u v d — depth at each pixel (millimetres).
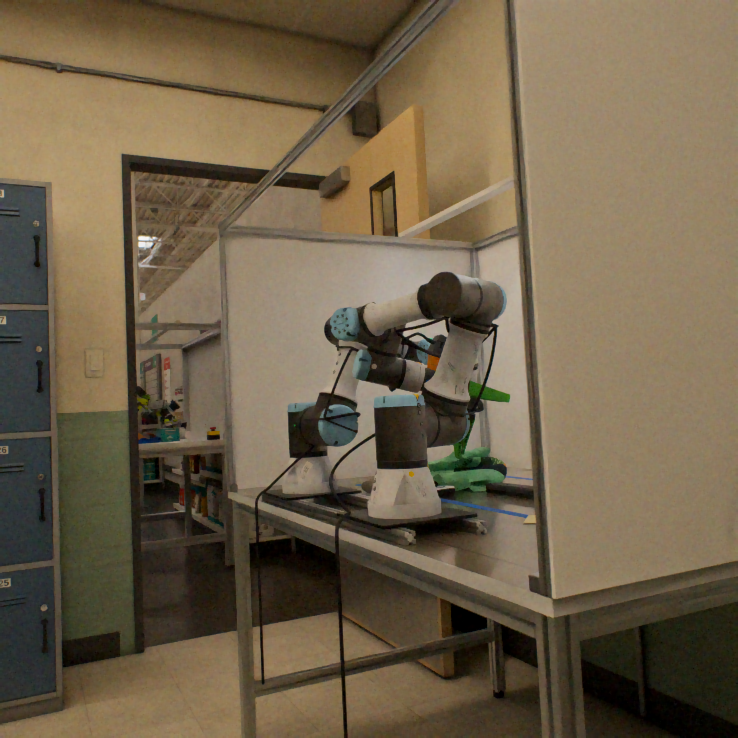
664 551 805
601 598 766
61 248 2827
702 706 1865
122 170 2949
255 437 1990
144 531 5894
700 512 836
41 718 2252
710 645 1839
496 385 2278
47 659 2288
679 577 820
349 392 1504
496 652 2241
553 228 768
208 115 3141
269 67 3290
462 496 1576
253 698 1887
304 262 2098
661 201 847
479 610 873
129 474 2876
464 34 2813
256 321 2018
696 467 839
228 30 3214
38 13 2857
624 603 793
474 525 1112
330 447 2090
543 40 783
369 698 2283
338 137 3423
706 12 912
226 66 3196
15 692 2241
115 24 2990
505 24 790
